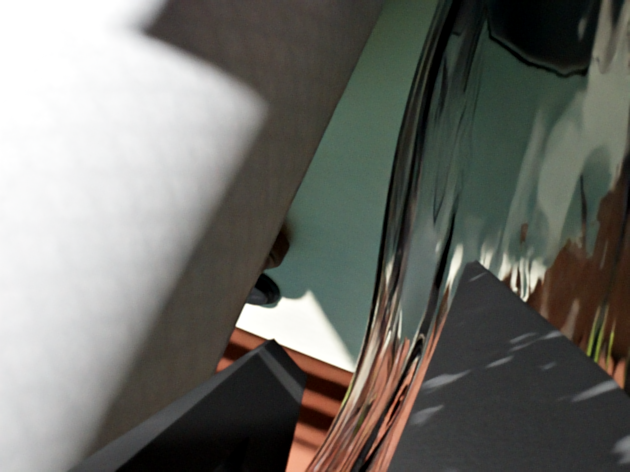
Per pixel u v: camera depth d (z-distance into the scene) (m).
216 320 0.151
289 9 0.178
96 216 0.122
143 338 0.126
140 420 0.125
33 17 0.132
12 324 0.105
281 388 0.113
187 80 0.146
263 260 0.180
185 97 0.144
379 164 0.333
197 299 0.142
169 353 0.133
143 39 0.141
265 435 0.106
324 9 0.194
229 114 0.153
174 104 0.141
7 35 0.128
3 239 0.109
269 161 0.168
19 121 0.119
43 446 0.104
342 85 0.220
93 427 0.114
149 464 0.087
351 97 0.307
